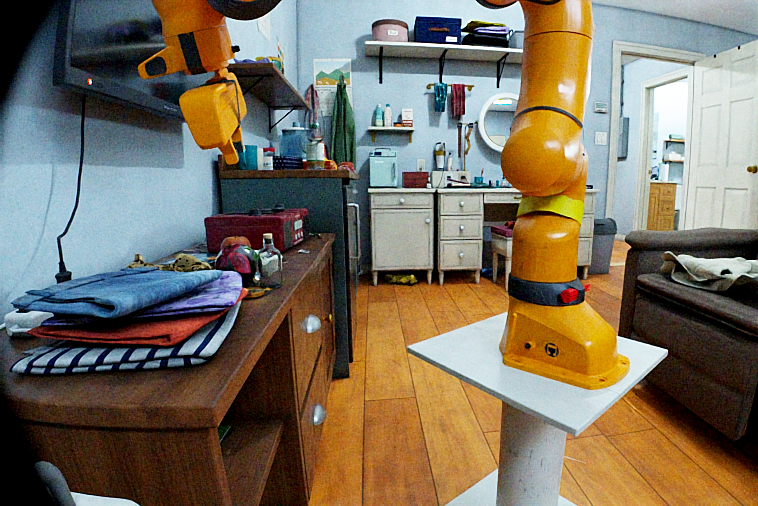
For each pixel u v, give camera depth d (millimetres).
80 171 651
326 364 1302
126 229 870
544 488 694
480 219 2998
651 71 4633
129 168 881
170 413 330
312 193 1482
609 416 1342
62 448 331
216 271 508
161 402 333
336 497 984
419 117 3287
